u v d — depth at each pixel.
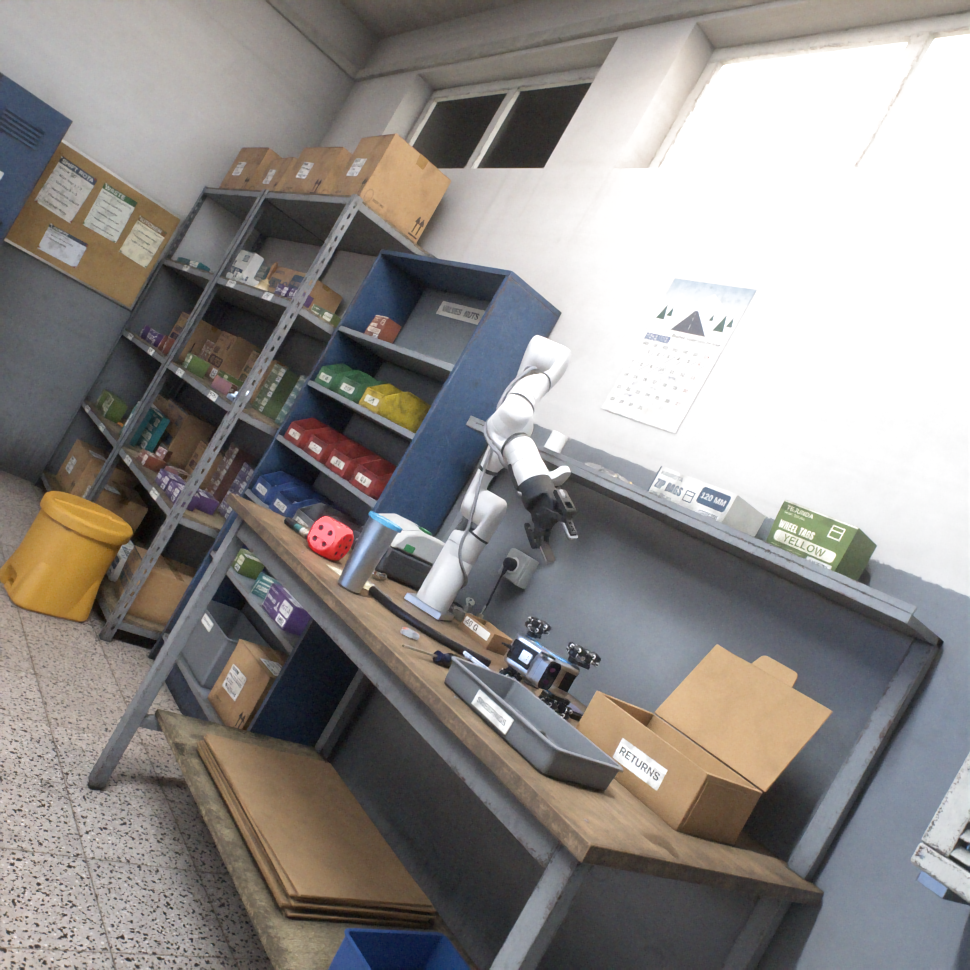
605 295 2.675
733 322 2.256
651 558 2.131
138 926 1.839
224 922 2.009
